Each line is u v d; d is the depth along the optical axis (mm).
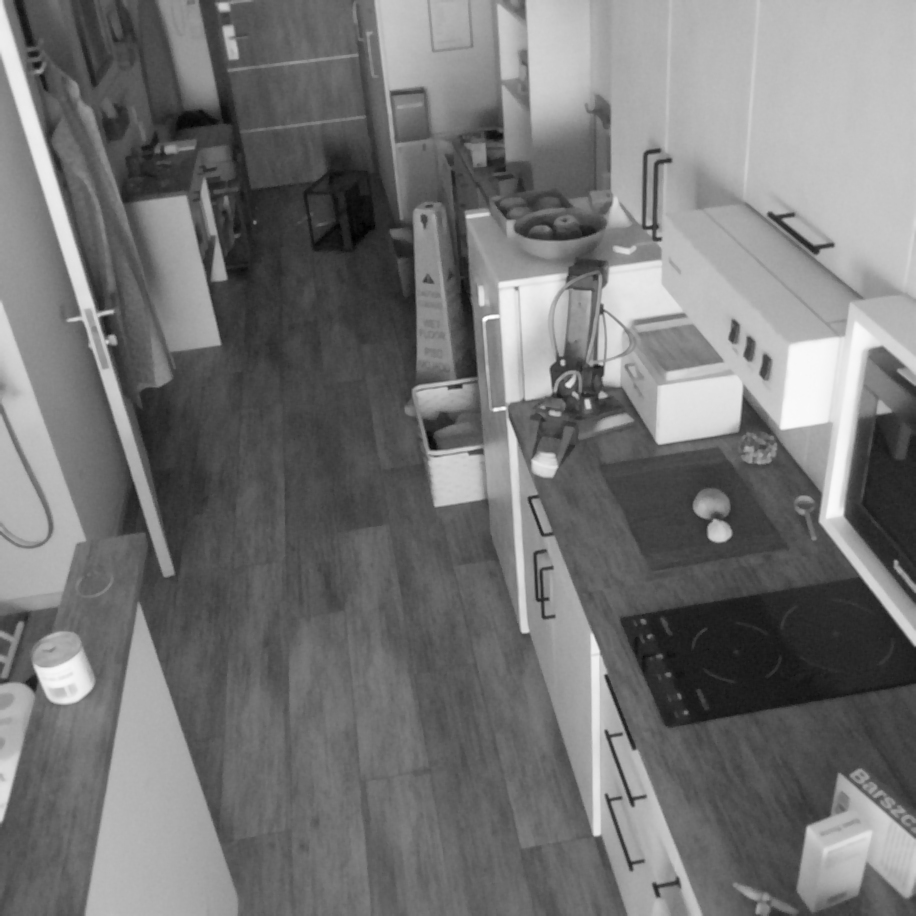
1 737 1763
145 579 3716
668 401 2467
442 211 4116
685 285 1617
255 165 7382
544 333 2683
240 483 4201
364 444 4379
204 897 2218
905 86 1177
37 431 3260
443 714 3053
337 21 6954
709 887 1520
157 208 4896
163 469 4340
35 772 1485
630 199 2328
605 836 2488
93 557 1913
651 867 2016
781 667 1872
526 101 3904
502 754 2908
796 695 1813
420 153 5818
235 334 5416
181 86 7028
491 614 3408
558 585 2491
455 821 2731
